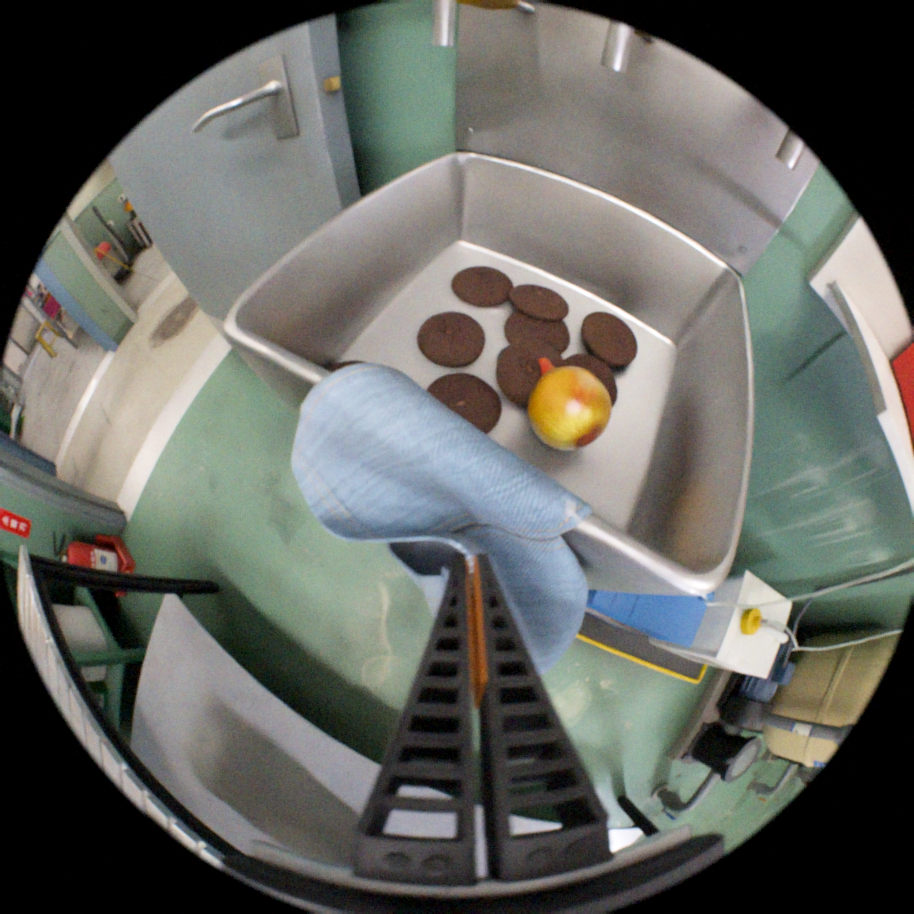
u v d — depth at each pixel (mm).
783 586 672
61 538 524
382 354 334
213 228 409
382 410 147
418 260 351
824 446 283
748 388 169
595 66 98
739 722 548
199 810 359
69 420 1065
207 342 1197
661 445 295
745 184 127
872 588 299
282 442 1053
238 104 104
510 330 336
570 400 238
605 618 678
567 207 274
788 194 96
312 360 289
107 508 815
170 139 154
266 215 346
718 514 156
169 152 186
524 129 207
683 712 781
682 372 311
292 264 197
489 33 89
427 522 196
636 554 134
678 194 191
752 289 226
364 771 553
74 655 313
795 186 81
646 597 533
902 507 149
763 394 325
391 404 148
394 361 331
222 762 493
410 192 252
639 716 792
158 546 907
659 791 638
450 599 93
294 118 168
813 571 501
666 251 254
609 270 322
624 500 294
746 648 485
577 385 239
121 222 1208
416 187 254
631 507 291
